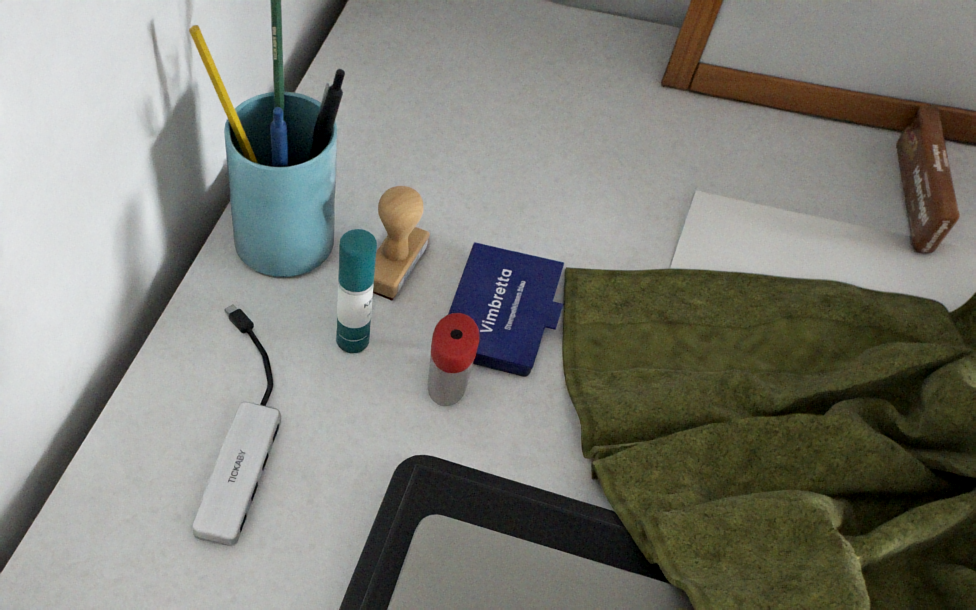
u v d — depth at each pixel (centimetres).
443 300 75.3
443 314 74.6
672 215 79.2
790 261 76.1
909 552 62.6
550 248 77.7
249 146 71.1
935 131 77.8
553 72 87.7
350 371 72.0
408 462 65.2
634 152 82.7
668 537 60.0
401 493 64.1
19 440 65.6
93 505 66.6
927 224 74.7
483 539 60.2
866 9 78.1
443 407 70.4
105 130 63.6
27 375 63.9
